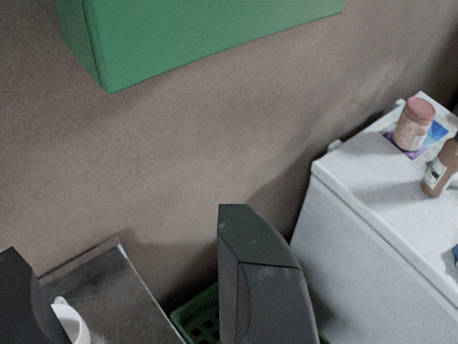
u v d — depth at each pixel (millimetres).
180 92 534
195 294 1126
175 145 605
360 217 796
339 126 985
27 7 312
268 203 1011
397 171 837
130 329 573
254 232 124
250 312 89
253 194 913
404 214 753
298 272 103
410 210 760
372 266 830
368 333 976
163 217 723
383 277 810
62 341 114
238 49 549
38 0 315
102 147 505
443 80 1440
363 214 777
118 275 639
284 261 107
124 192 599
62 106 419
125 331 570
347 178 819
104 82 284
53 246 566
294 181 1028
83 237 603
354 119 1024
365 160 858
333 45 706
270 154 834
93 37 252
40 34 341
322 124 908
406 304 774
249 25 339
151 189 640
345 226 855
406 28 871
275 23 359
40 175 461
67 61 384
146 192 637
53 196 500
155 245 774
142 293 618
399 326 832
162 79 496
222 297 138
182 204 736
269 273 102
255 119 704
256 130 732
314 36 647
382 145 895
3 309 89
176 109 552
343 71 801
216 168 730
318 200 902
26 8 312
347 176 823
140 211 661
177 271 929
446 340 696
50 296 583
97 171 528
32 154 432
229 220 133
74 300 600
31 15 320
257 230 125
